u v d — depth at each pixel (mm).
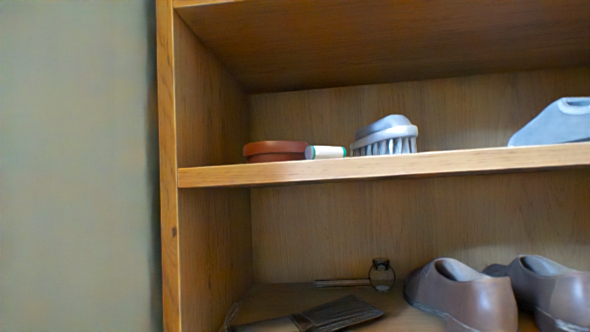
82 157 250
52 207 221
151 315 335
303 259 626
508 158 299
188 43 373
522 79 605
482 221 599
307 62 503
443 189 608
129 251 304
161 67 333
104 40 283
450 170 303
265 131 646
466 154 302
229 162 511
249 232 619
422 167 305
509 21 408
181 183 327
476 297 331
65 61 238
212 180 324
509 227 594
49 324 214
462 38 449
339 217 624
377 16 378
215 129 452
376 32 417
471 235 599
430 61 528
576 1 369
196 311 357
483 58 528
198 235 373
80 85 252
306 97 642
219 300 433
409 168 307
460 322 349
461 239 601
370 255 615
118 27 304
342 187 626
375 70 555
